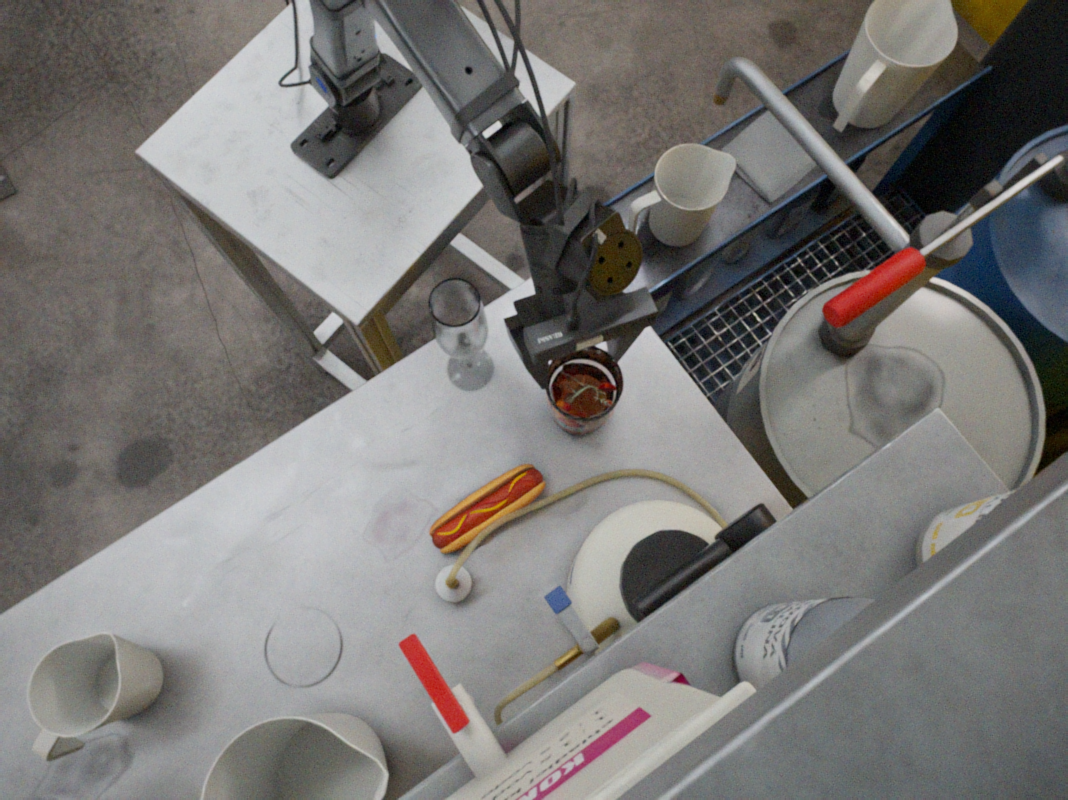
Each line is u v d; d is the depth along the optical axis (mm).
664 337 1982
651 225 1382
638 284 1370
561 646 926
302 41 1121
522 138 699
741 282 2021
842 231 1819
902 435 571
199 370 1958
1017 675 158
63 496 1876
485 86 689
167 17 2229
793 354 1144
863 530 553
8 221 2063
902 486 561
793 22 2227
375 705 909
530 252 773
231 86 1102
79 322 1990
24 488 1881
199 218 1205
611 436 991
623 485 975
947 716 156
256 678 916
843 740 154
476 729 484
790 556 549
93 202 2078
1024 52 1430
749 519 698
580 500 970
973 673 158
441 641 927
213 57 2194
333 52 865
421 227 1046
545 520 964
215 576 946
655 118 2146
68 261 2034
